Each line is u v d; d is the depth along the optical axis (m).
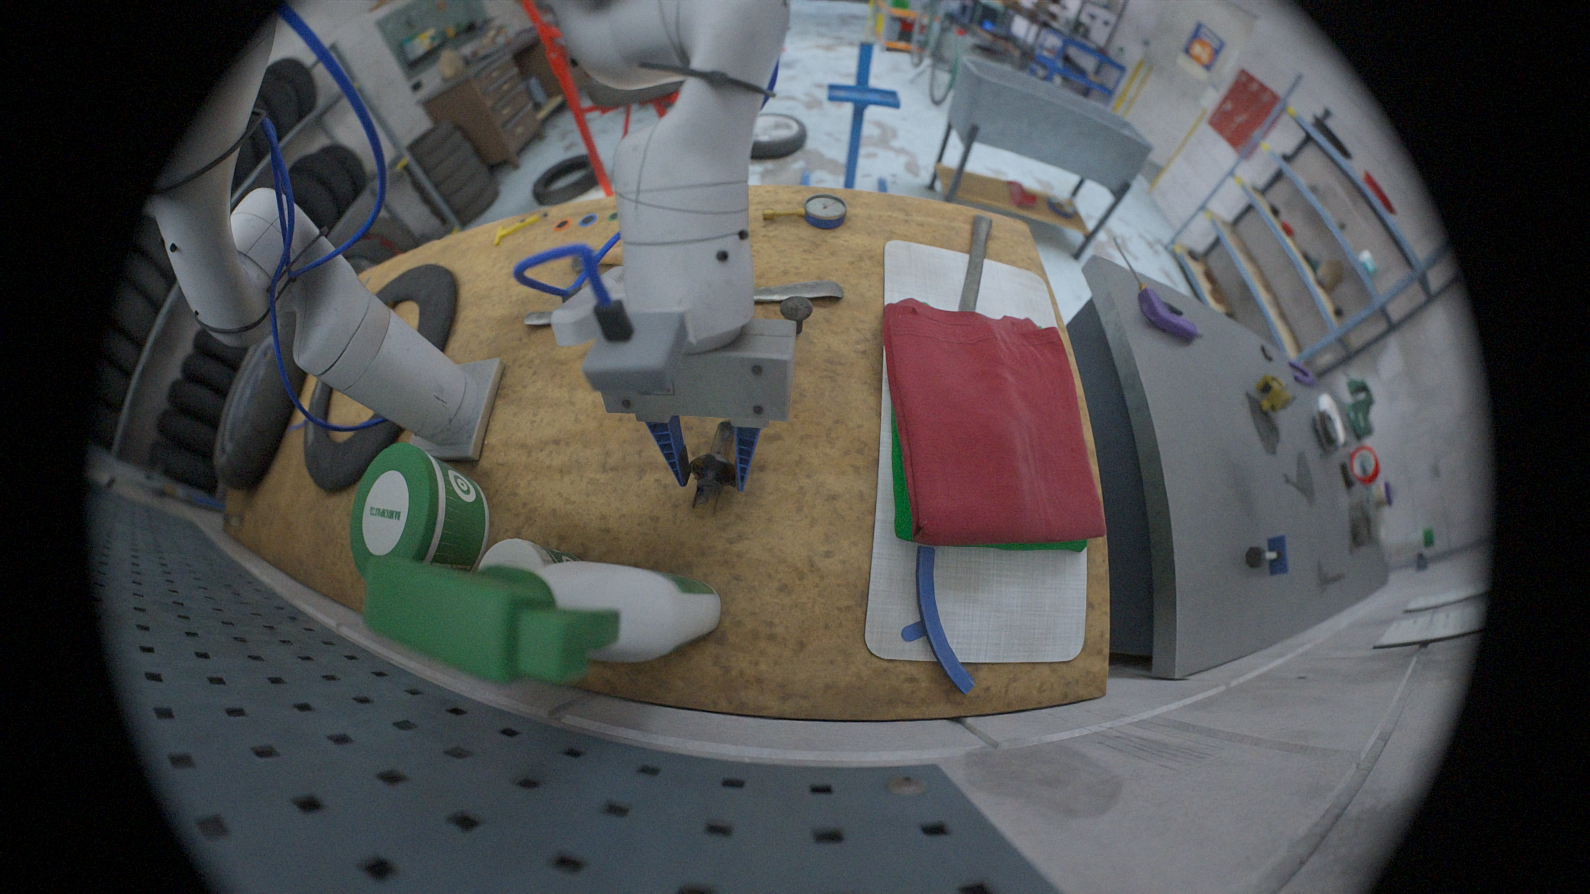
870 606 0.318
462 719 0.138
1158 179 1.788
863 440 0.359
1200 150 1.228
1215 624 0.303
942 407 0.334
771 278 0.410
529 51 1.464
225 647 0.056
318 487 0.347
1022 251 0.436
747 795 0.132
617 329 0.138
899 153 1.796
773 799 0.130
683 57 0.101
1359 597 0.279
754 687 0.303
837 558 0.331
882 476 0.347
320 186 0.585
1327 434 0.348
